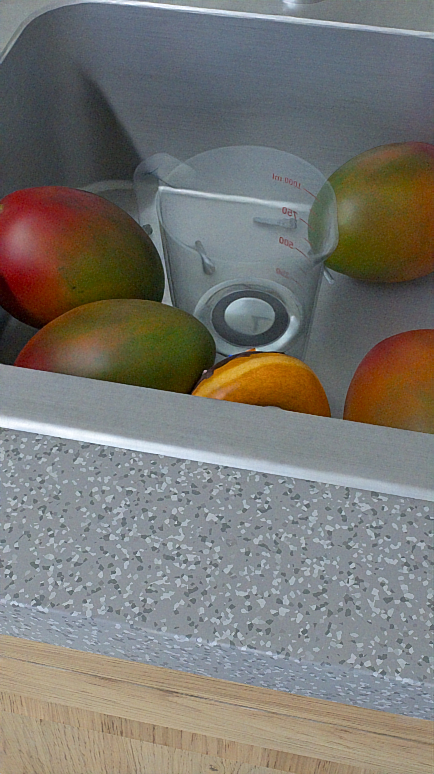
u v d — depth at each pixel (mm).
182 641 391
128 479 438
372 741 556
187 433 450
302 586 402
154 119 783
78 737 685
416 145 697
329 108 742
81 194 645
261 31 706
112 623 393
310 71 722
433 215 681
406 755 564
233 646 386
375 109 734
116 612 395
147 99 770
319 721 551
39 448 449
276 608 396
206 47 725
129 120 789
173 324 580
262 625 391
